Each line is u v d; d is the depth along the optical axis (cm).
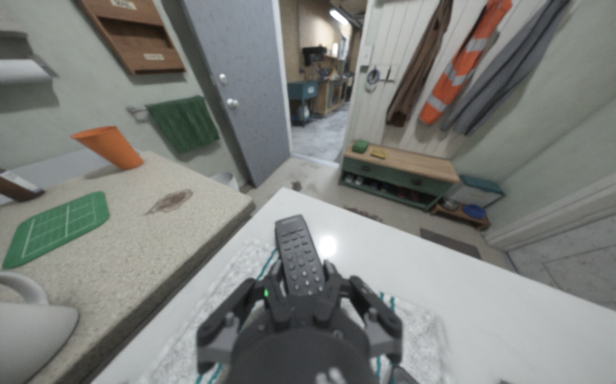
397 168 121.5
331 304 8.9
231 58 95.3
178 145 96.4
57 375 12.5
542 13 61.1
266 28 115.1
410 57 97.9
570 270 72.7
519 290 16.4
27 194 30.3
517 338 13.4
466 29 79.3
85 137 31.2
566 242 77.6
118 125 74.0
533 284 16.8
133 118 78.0
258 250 20.4
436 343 13.1
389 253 20.2
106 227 25.1
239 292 11.0
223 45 88.0
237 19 91.1
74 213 27.3
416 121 121.1
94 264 20.1
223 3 80.8
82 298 16.9
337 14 306.2
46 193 32.7
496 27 74.2
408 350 12.8
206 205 29.0
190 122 97.0
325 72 346.3
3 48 45.0
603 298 60.7
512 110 91.2
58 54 53.6
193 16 70.1
